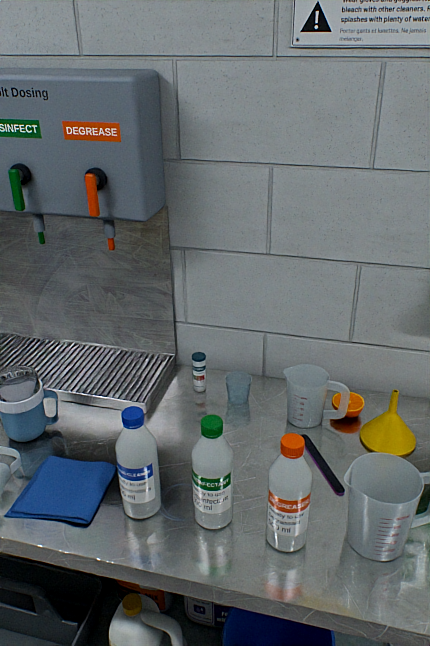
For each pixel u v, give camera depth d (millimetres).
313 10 1007
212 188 1220
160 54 1115
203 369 1330
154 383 1353
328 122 1095
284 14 1026
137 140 1076
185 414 1284
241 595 896
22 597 1613
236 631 1357
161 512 1035
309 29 1023
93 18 1115
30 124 1115
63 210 1190
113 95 1045
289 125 1117
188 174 1219
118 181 1125
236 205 1225
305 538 959
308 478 891
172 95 1147
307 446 1180
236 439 1207
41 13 1136
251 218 1230
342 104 1074
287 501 894
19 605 1592
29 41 1170
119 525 1011
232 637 1338
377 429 1171
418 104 1040
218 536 987
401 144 1081
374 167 1113
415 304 1227
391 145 1086
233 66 1091
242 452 1172
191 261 1319
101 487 1076
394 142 1082
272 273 1280
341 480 1099
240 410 1294
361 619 850
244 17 1046
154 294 1382
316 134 1112
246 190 1203
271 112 1114
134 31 1107
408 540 974
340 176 1138
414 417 1264
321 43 1029
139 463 955
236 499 1060
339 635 1508
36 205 1201
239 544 971
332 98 1073
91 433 1231
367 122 1077
